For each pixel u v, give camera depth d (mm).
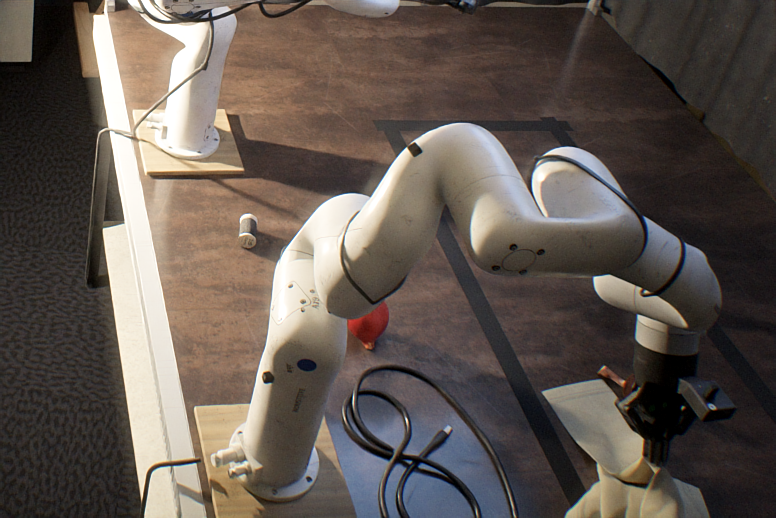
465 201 1097
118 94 2141
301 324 1241
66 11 4117
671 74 2353
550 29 2504
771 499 1464
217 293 1701
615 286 1304
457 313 1709
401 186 1136
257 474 1383
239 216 1860
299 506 1382
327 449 1459
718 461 1510
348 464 1454
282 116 2120
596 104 2252
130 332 2498
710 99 2241
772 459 1521
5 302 2840
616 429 1538
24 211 3145
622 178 2044
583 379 1615
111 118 2089
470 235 1078
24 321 2790
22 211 3144
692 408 1302
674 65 2343
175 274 1728
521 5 3825
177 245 1785
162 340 1613
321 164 2002
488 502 1422
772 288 1821
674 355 1336
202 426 1473
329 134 2083
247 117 2107
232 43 2333
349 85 2234
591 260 1078
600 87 2310
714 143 2169
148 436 2261
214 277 1730
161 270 1733
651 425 1397
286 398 1295
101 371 2675
